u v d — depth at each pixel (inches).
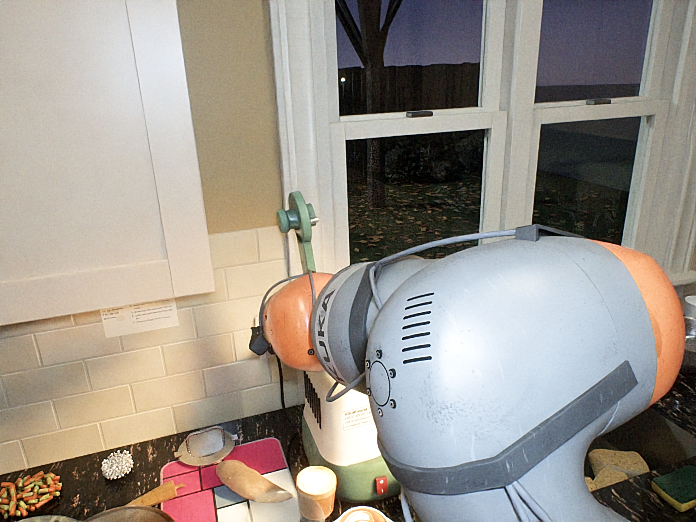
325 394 37.97
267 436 48.29
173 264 31.07
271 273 47.08
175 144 28.96
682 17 55.92
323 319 19.34
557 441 10.23
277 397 51.51
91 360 44.18
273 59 40.82
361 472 38.74
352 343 17.47
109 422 46.52
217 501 41.03
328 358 19.28
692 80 57.04
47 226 28.44
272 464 44.67
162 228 30.49
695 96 57.05
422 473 10.66
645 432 53.09
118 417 46.70
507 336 10.37
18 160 27.00
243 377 49.53
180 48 27.53
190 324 46.08
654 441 52.16
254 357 49.26
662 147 60.42
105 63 26.89
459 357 10.28
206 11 38.85
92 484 43.37
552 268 11.34
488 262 11.48
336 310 18.54
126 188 29.15
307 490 36.75
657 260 64.60
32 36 25.52
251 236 45.35
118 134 28.15
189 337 46.44
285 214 35.29
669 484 39.74
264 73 41.60
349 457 38.98
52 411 44.49
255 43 40.67
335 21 45.41
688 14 55.25
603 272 11.59
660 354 11.56
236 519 39.31
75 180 28.17
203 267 31.73
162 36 27.08
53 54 26.03
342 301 18.49
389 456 11.80
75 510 40.83
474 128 51.55
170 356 46.42
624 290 11.46
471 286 10.88
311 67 42.13
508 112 52.21
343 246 50.94
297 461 45.06
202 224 30.87
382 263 17.91
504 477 9.85
